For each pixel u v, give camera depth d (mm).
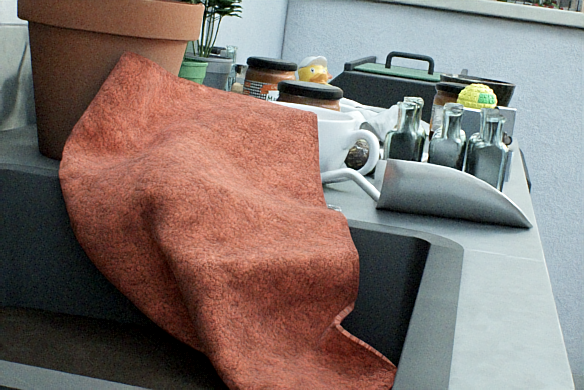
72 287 782
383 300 745
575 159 2566
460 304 591
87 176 757
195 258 688
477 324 556
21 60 992
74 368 670
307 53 2641
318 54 2637
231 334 670
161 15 826
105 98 802
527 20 2538
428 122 1949
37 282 786
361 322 749
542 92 2559
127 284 735
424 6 2574
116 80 806
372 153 877
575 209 2581
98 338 734
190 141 792
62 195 774
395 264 740
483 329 549
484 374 478
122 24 812
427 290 596
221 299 675
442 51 2586
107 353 706
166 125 843
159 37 831
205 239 704
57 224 778
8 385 383
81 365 676
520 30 2549
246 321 682
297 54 2646
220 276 678
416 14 2585
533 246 777
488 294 621
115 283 741
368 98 1962
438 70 2593
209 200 719
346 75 1963
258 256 691
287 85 983
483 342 526
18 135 956
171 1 942
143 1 814
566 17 2501
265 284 688
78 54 825
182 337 727
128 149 813
